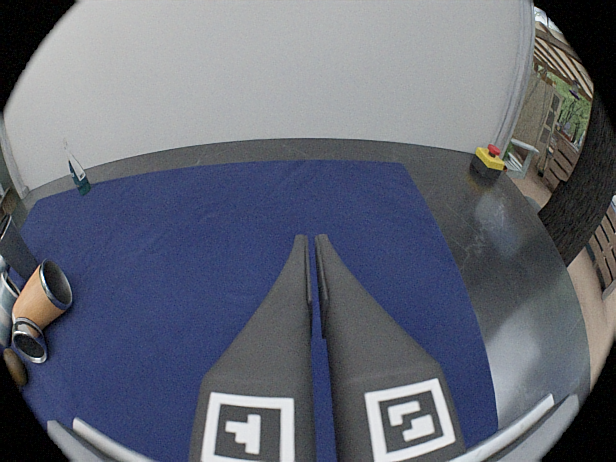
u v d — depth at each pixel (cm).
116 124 44.3
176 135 51.0
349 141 55.5
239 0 28.7
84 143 44.9
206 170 46.4
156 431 16.3
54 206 40.2
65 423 10.4
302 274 7.1
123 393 18.4
